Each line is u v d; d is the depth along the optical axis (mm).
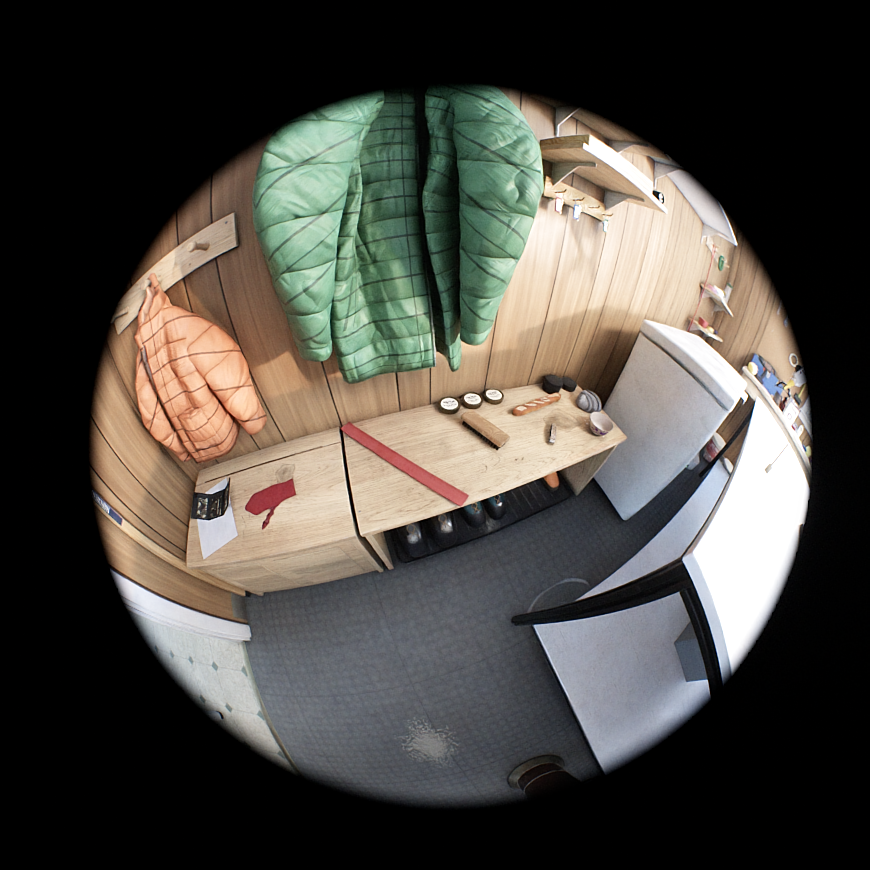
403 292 423
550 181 348
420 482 641
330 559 627
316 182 154
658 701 285
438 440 744
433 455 707
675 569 185
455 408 811
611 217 455
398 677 615
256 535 497
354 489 619
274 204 141
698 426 571
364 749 357
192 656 356
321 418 708
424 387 783
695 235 472
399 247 357
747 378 810
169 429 343
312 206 182
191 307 280
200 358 316
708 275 721
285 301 295
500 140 146
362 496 608
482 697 572
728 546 151
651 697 313
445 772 305
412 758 355
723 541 157
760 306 525
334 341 451
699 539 170
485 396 860
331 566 670
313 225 209
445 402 828
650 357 704
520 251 321
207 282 270
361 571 794
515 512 1084
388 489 627
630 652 476
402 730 455
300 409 651
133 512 237
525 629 755
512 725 475
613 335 908
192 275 228
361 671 611
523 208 241
